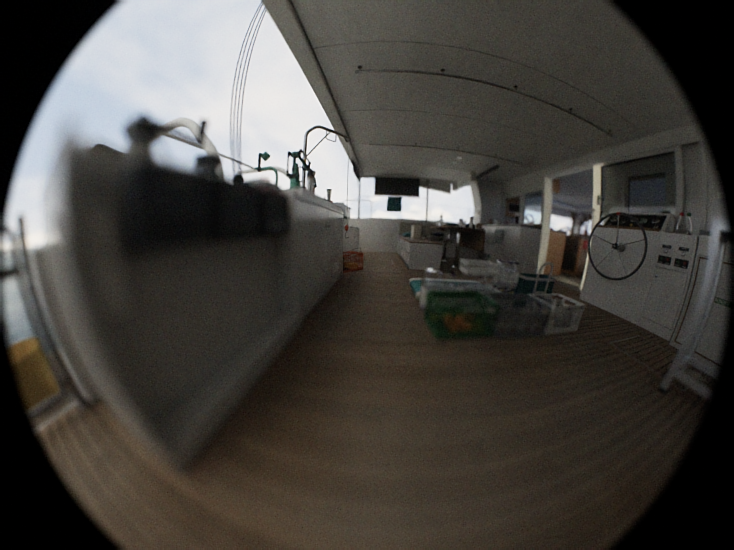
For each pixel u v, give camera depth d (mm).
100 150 143
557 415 405
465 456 368
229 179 470
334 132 2154
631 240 869
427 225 4886
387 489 305
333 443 431
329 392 632
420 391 640
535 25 402
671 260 474
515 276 1224
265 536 168
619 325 852
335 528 212
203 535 122
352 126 2241
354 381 697
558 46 456
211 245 544
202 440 328
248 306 772
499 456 342
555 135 1474
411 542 181
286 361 784
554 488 199
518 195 3424
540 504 179
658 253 596
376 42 868
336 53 976
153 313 332
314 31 742
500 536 149
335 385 670
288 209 936
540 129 1491
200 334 495
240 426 430
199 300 499
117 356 218
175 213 313
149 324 317
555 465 254
